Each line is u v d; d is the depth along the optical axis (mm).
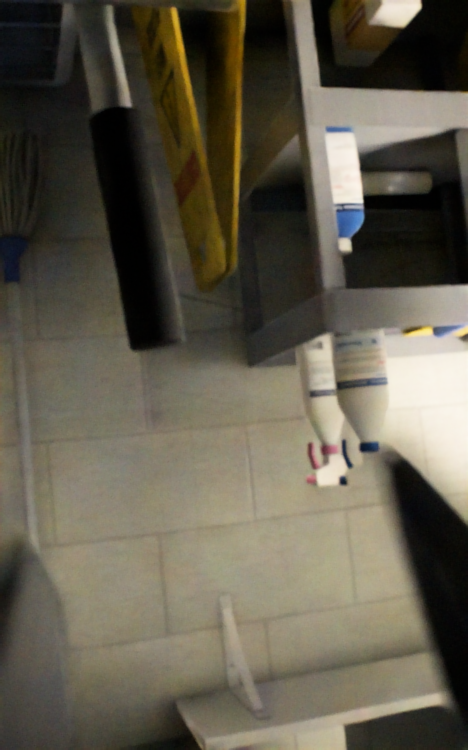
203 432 1654
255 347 1579
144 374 1636
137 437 1617
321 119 1253
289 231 1759
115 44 443
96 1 287
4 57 1606
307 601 1670
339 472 1510
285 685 1589
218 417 1667
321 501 1704
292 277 1748
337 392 1347
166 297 426
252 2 1626
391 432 1766
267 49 1798
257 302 1636
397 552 1736
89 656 1542
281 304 1733
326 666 1664
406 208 1788
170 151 1496
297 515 1686
